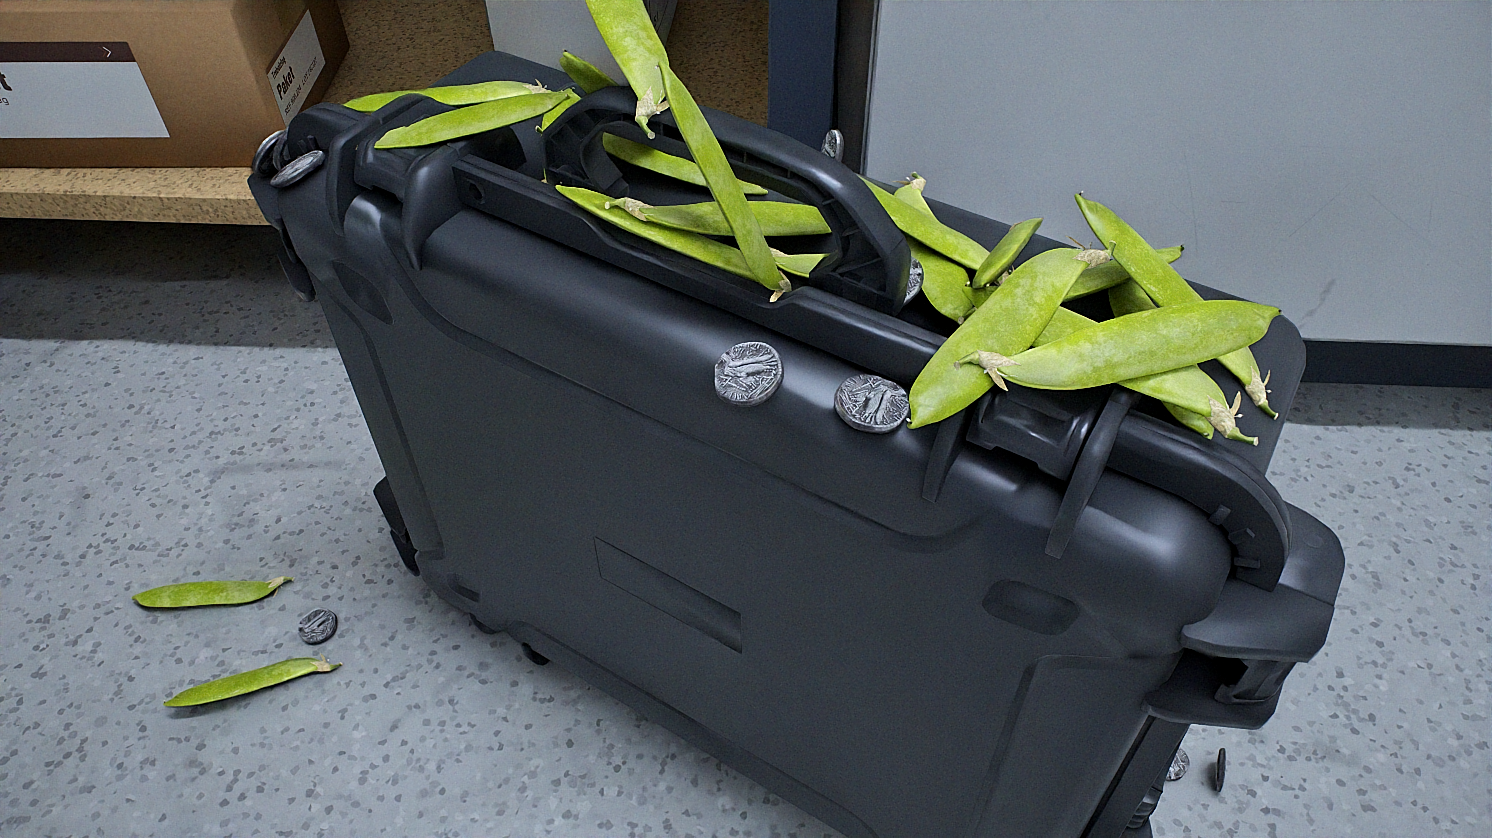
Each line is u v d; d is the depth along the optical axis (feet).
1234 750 2.087
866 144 2.144
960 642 1.294
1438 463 2.594
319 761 2.082
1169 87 2.002
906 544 1.238
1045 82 2.008
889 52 1.982
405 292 1.490
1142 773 1.423
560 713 2.150
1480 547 2.420
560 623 1.950
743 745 1.849
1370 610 2.306
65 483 2.575
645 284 1.342
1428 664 2.215
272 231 3.265
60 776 2.064
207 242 3.229
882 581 1.302
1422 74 1.955
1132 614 1.095
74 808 2.020
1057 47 1.957
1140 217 2.215
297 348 2.901
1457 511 2.492
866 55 2.171
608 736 2.115
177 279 3.108
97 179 2.513
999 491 1.120
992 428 1.099
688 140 1.108
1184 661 1.203
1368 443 2.640
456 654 2.244
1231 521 1.068
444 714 2.149
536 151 1.551
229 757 2.089
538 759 2.082
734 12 3.079
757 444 1.272
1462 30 1.892
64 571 2.396
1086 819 1.449
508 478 1.686
